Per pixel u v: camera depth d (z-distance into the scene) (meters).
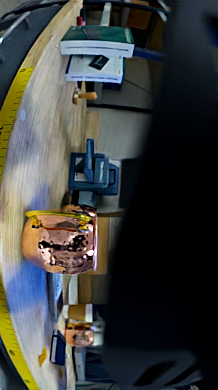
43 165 0.249
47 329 0.219
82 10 0.232
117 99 0.968
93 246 0.174
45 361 0.160
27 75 0.146
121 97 0.972
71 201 0.565
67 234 0.168
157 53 0.483
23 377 0.096
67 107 0.374
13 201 0.154
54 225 0.172
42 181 0.250
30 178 0.199
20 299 0.147
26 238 0.167
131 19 0.780
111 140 0.929
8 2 0.398
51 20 0.167
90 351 0.663
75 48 0.215
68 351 0.363
